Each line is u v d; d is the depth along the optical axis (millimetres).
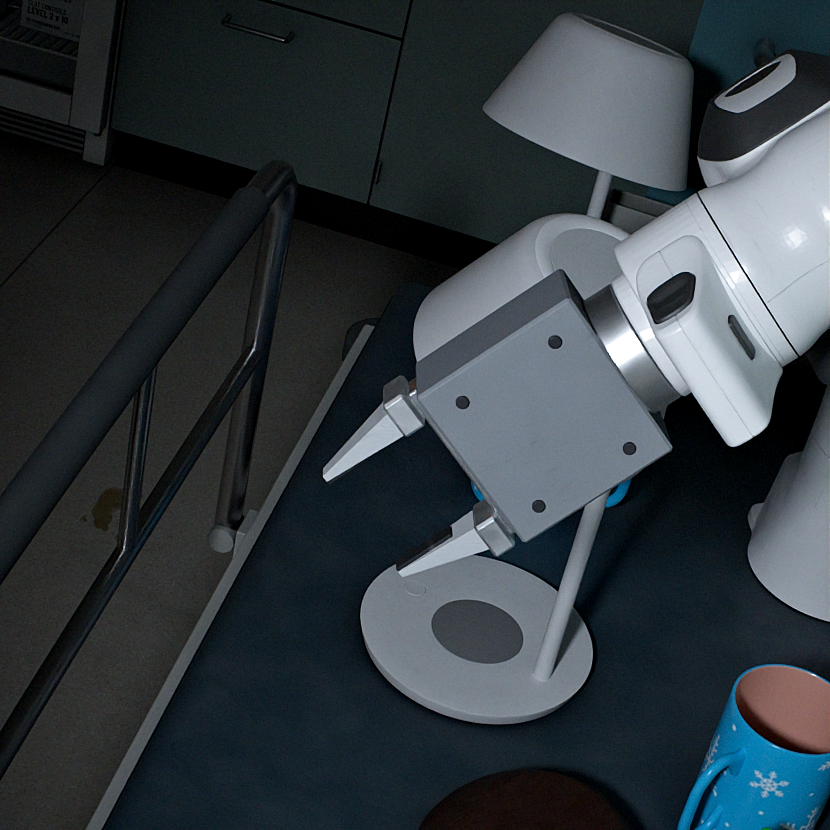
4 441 2706
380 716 1389
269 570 1487
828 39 1892
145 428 1276
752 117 854
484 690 1419
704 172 908
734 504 1734
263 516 1684
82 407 1127
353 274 3340
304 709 1373
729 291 806
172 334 1235
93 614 1278
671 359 773
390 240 3441
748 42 1907
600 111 1569
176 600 2535
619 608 1567
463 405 834
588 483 861
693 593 1610
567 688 1446
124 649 2432
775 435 1848
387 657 1418
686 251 806
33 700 1195
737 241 806
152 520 1375
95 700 2344
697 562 1647
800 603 1625
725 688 1521
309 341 3130
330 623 1457
